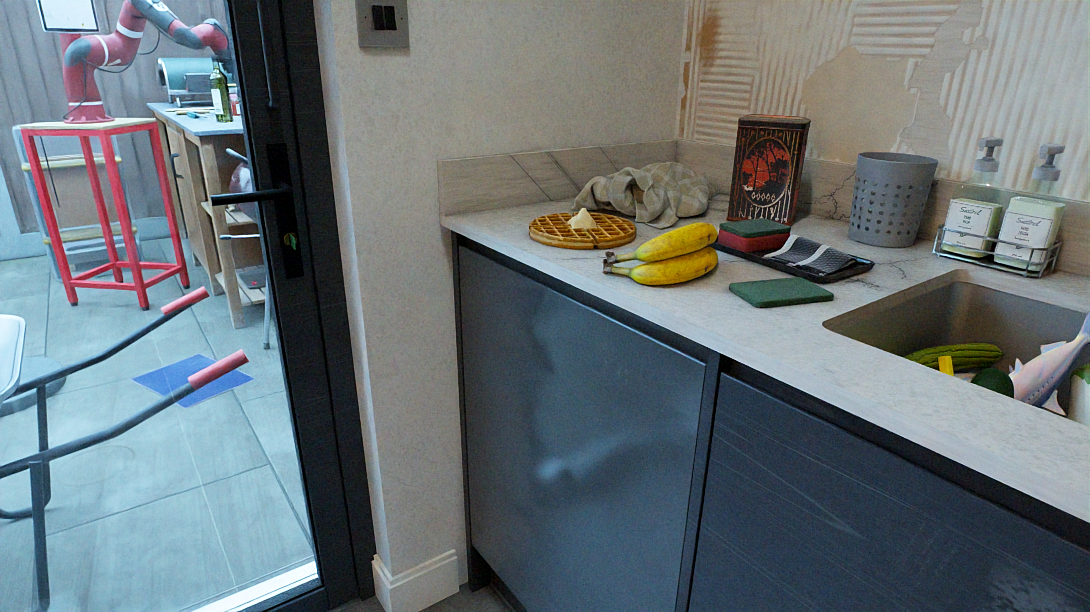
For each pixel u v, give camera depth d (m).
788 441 0.656
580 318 0.910
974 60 0.947
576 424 0.979
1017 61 0.902
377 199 1.099
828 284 0.831
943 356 0.813
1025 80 0.900
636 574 0.934
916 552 0.564
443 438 1.353
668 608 0.887
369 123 1.049
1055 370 0.770
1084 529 0.466
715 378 0.719
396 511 1.341
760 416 0.679
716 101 1.352
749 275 0.861
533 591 1.233
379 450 1.267
